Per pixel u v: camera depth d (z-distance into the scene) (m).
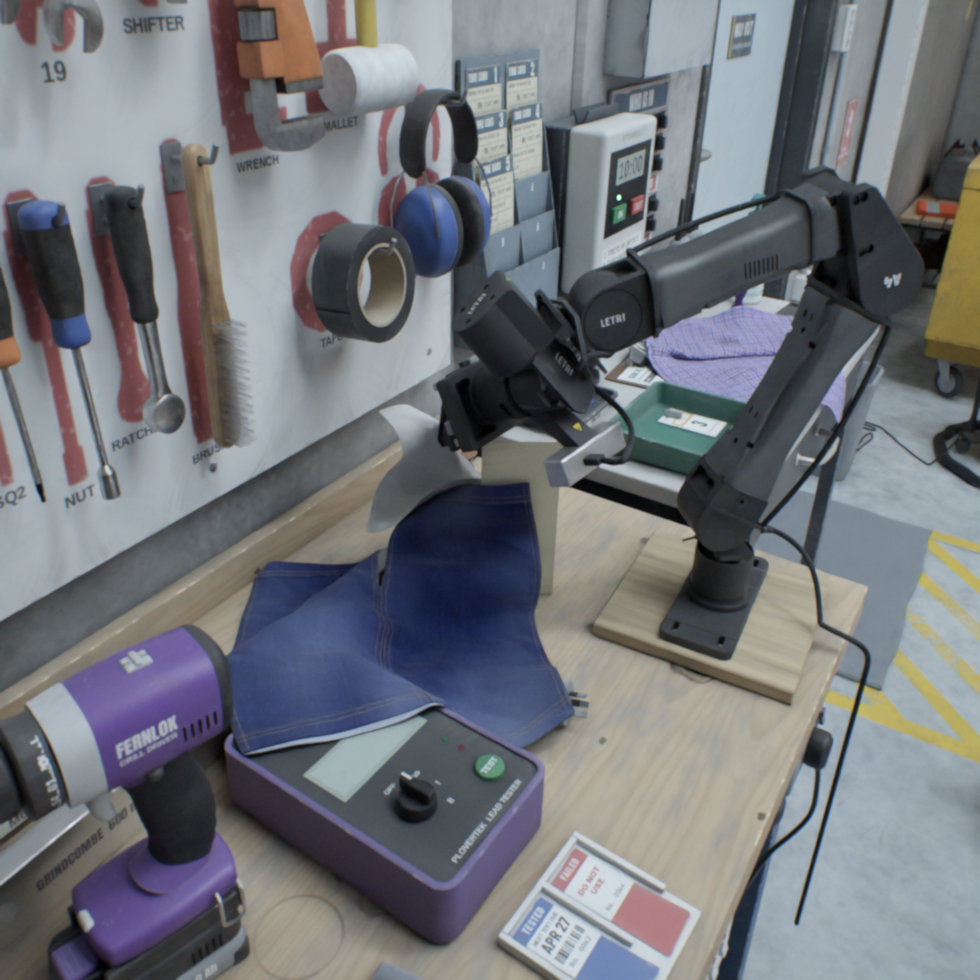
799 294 3.054
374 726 0.767
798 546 0.977
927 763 2.067
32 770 0.497
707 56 1.662
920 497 3.092
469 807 0.701
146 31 0.732
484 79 1.192
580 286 0.821
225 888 0.622
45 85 0.674
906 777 2.030
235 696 0.794
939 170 4.882
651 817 0.772
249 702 0.785
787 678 0.901
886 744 2.114
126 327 0.790
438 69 1.064
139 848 0.633
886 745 2.111
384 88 0.892
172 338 0.835
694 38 1.589
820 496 1.965
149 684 0.534
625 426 1.330
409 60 0.921
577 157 1.339
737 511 0.920
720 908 0.700
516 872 0.722
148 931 0.585
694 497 0.935
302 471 1.102
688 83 1.815
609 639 0.966
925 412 3.677
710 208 2.435
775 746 0.845
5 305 0.646
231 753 0.739
